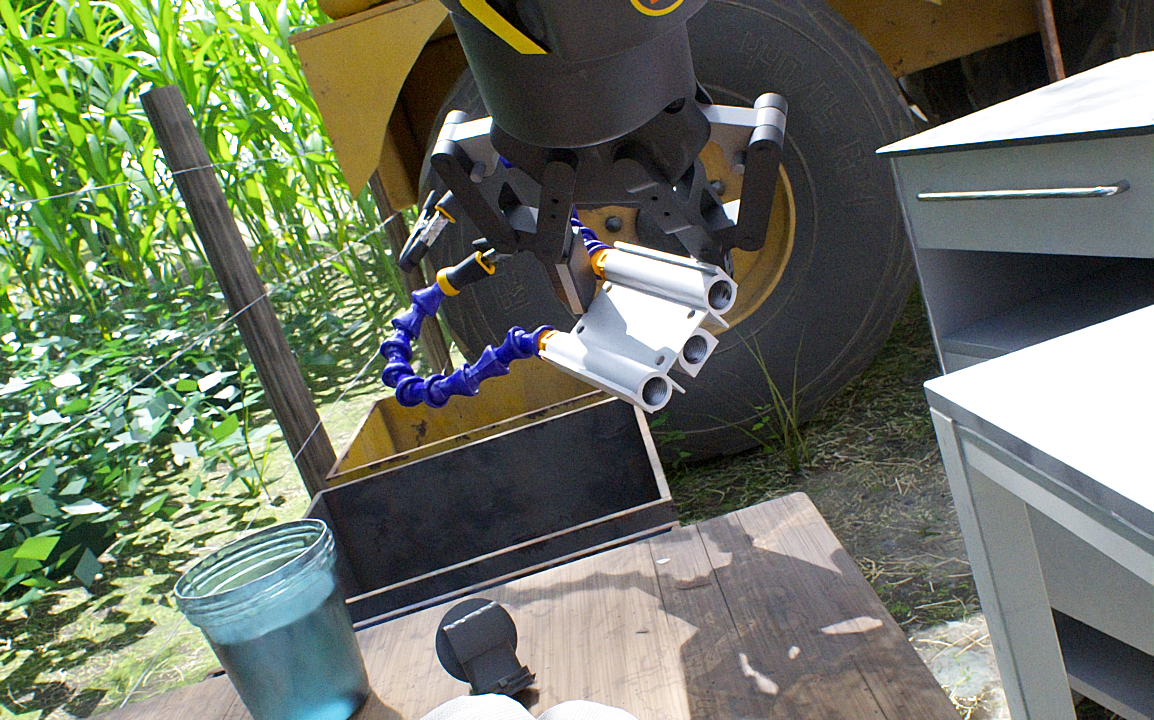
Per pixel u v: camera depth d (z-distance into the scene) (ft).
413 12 7.939
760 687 1.159
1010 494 2.040
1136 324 2.022
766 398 8.947
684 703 1.175
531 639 1.428
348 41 7.968
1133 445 1.563
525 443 5.394
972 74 12.954
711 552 1.506
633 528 3.885
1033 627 2.110
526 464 5.422
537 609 1.508
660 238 8.970
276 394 7.261
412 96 11.113
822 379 8.946
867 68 8.403
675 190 1.334
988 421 1.820
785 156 8.616
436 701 1.352
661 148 1.227
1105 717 4.913
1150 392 1.717
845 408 9.742
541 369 7.126
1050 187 3.677
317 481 7.422
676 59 1.122
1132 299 4.341
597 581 1.532
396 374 1.701
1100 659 4.733
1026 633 2.111
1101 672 4.649
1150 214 3.324
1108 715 4.919
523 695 1.298
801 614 1.275
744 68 8.301
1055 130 3.530
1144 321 2.024
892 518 7.407
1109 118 3.425
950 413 1.984
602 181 1.291
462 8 1.020
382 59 8.010
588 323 1.504
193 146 6.900
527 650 1.402
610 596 1.474
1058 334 4.220
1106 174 3.426
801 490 8.311
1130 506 1.439
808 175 8.610
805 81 8.330
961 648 5.749
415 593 3.907
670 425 8.971
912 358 10.503
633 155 1.217
